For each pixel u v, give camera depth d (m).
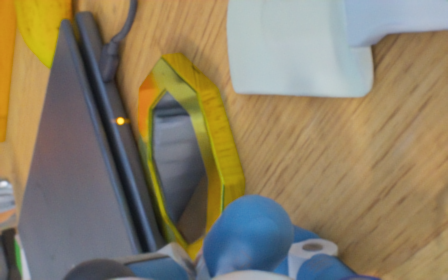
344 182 0.268
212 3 0.336
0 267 0.909
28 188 0.654
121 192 0.434
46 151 0.569
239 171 0.337
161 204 0.408
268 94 0.306
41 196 0.612
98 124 0.448
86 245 0.509
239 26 0.300
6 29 0.701
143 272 0.189
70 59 0.467
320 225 0.287
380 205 0.252
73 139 0.493
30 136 0.728
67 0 0.510
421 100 0.225
